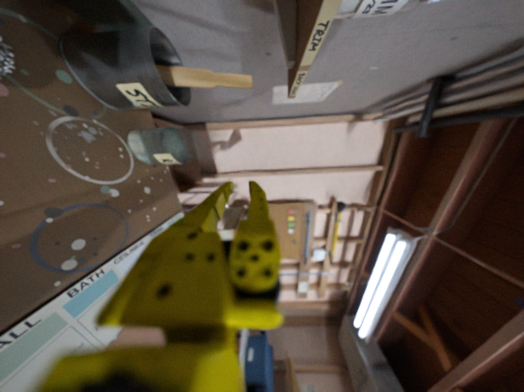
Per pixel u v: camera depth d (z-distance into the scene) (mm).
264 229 58
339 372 1667
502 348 599
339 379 1638
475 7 254
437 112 545
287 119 1013
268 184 1305
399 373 1351
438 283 1002
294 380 1489
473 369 690
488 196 738
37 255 165
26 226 159
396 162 1066
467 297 854
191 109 738
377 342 1371
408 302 1110
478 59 419
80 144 207
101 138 233
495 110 408
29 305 159
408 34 308
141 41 185
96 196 223
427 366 1097
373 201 1272
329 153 1183
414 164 1062
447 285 950
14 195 152
